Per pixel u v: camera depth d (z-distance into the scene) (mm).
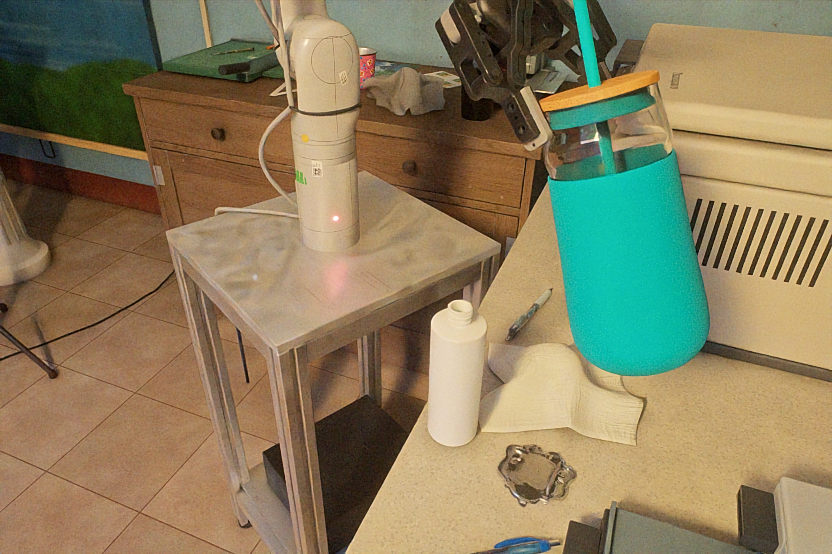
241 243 941
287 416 802
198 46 2129
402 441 1270
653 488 573
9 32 2366
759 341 706
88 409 1676
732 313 701
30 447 1561
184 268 966
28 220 2602
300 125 814
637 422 636
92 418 1648
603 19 445
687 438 626
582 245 401
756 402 671
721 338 722
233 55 1782
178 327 1988
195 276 929
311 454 870
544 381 659
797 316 673
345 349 1890
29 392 1729
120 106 2333
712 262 680
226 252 918
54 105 2474
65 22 2229
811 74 720
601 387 678
